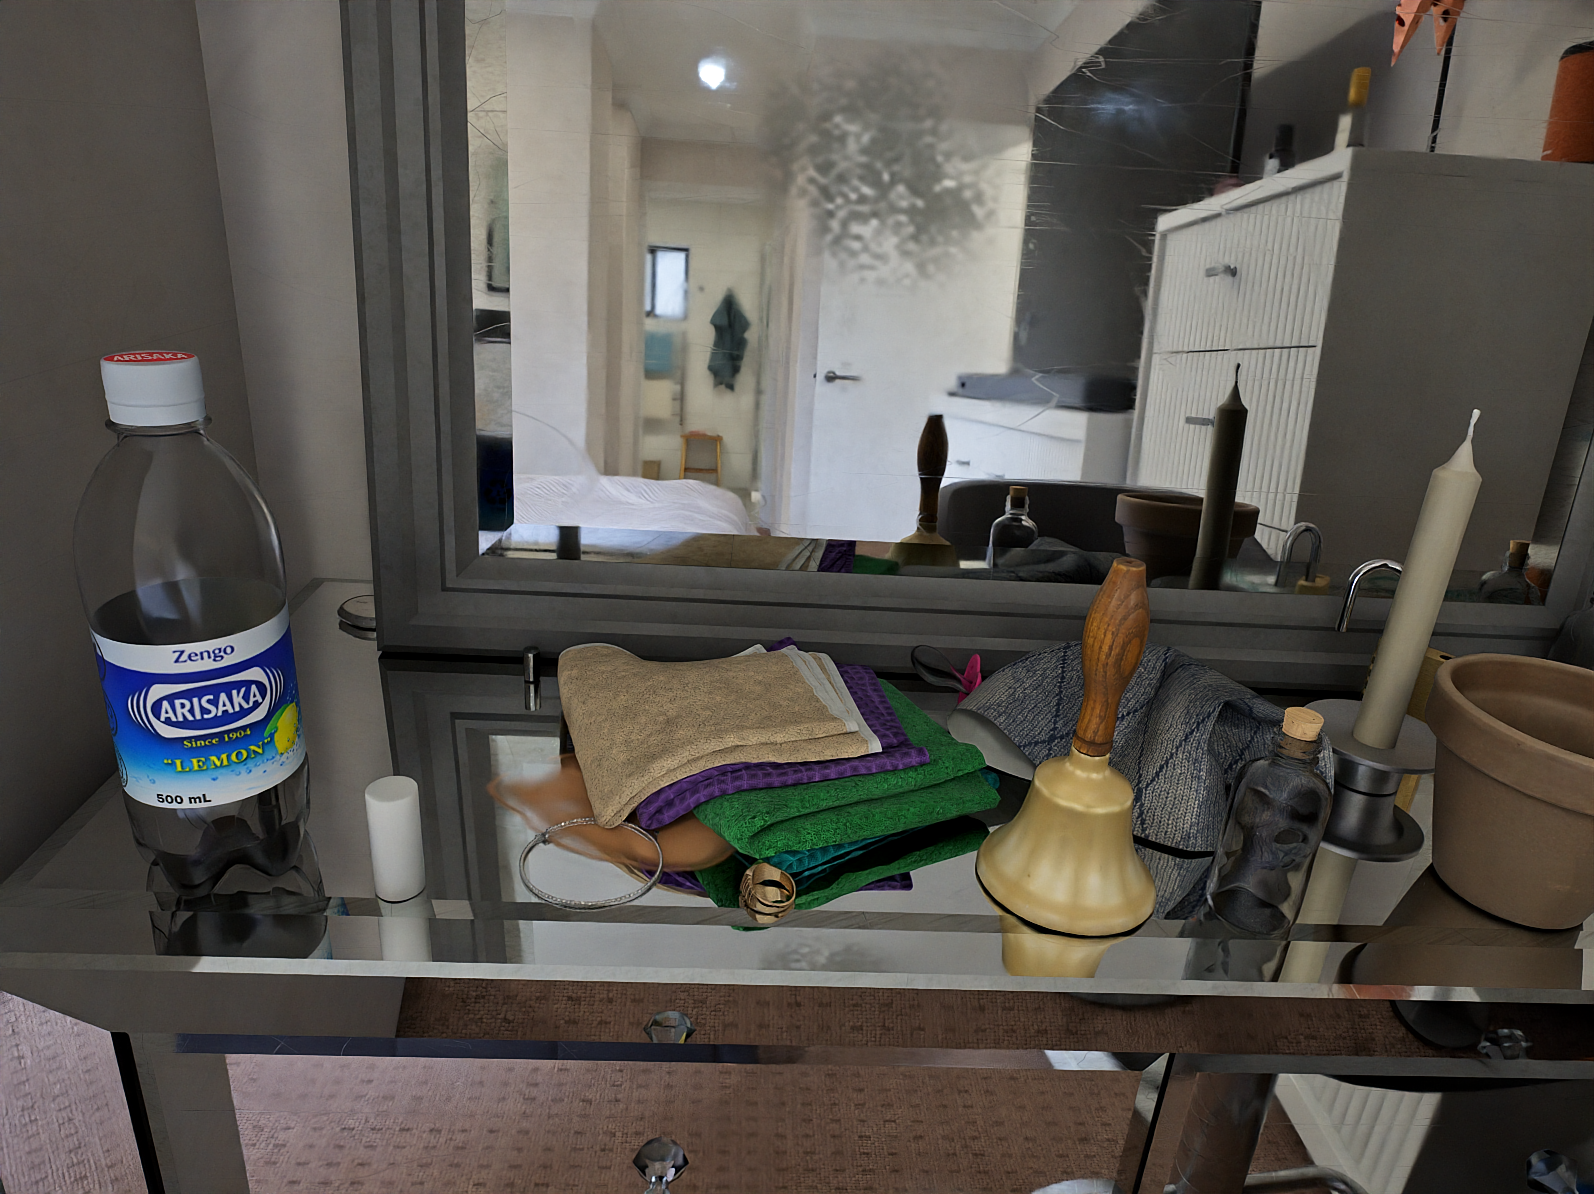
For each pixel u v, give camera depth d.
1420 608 0.552
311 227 0.693
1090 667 0.448
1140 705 0.586
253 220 0.690
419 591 0.654
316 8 0.645
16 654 0.506
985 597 0.673
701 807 0.497
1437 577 0.545
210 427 0.683
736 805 0.486
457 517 0.642
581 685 0.576
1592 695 0.513
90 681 0.566
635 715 0.541
